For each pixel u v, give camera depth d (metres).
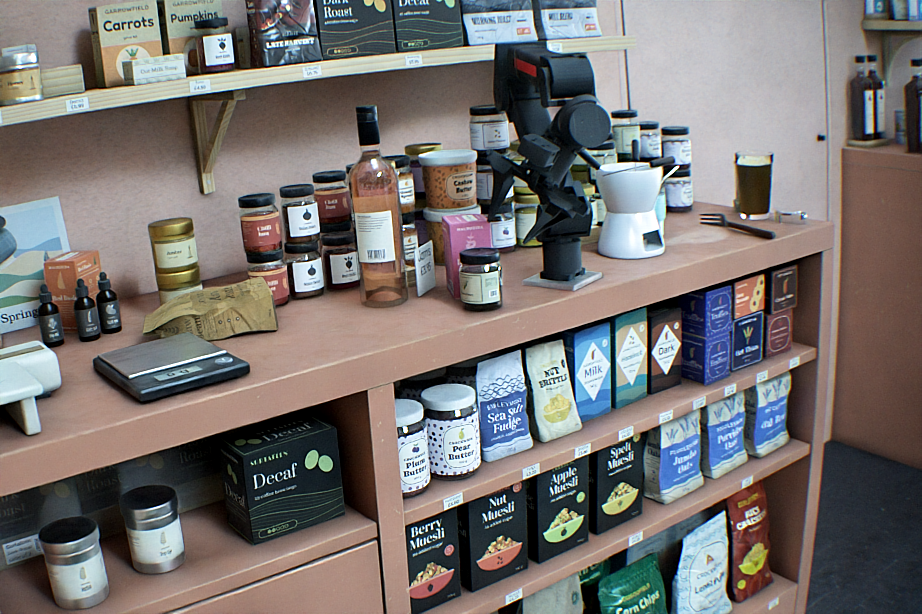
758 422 1.893
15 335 1.624
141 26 1.581
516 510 1.597
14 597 1.309
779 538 2.061
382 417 1.369
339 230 1.748
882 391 2.813
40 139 1.649
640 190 1.632
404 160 1.682
